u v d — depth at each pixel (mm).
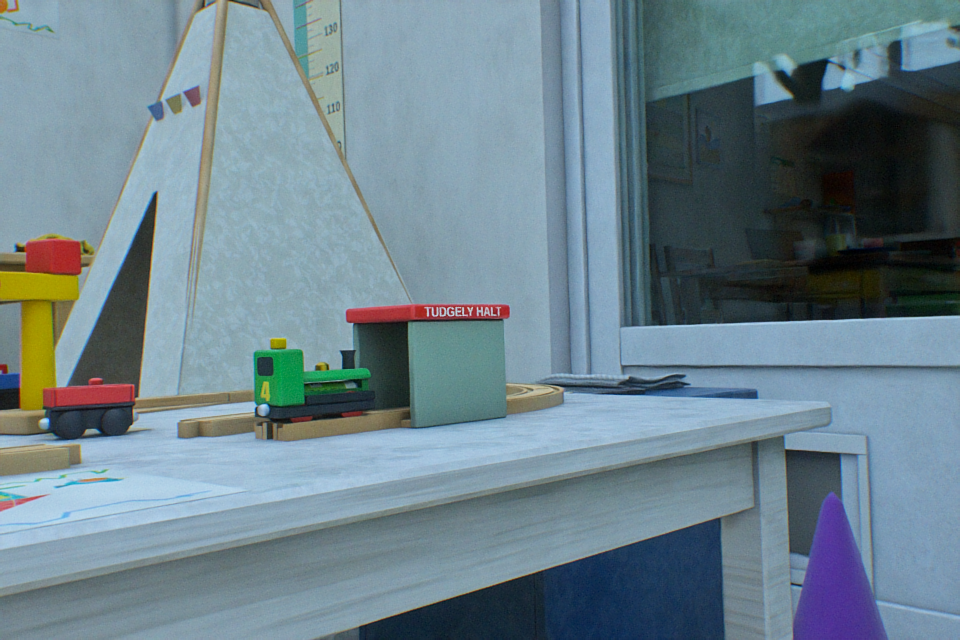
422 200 2113
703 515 751
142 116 2838
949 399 1402
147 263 1902
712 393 1404
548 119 1862
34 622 391
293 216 1689
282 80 1782
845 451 1506
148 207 1871
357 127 2278
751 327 1617
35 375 785
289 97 1780
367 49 2245
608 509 665
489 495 581
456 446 582
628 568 1261
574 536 637
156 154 1753
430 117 2089
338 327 1673
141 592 423
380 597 518
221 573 451
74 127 2695
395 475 482
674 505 723
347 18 2298
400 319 707
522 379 1903
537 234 1867
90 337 1864
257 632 464
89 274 1812
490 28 1951
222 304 1528
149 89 2856
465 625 1244
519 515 599
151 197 1714
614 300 1824
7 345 2552
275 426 650
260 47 1773
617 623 1241
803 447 1556
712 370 1684
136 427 794
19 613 387
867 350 1476
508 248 1924
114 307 1881
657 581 1307
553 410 828
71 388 705
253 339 1545
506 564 590
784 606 823
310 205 1725
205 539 404
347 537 504
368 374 702
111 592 414
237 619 456
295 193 1710
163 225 1638
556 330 1861
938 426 1414
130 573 420
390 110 2188
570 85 1878
